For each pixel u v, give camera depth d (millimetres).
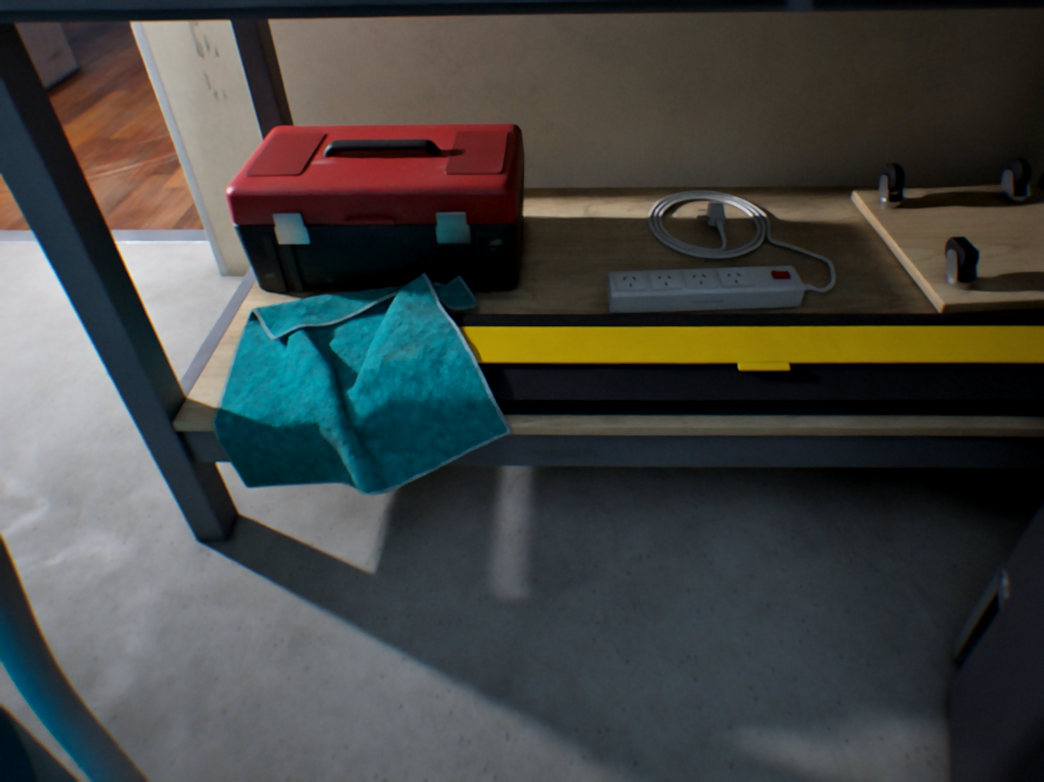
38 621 871
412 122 1246
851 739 747
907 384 800
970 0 532
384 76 1198
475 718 769
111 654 836
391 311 913
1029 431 788
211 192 1340
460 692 791
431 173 944
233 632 852
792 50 1154
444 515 980
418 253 969
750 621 849
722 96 1203
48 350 1278
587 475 1030
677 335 858
